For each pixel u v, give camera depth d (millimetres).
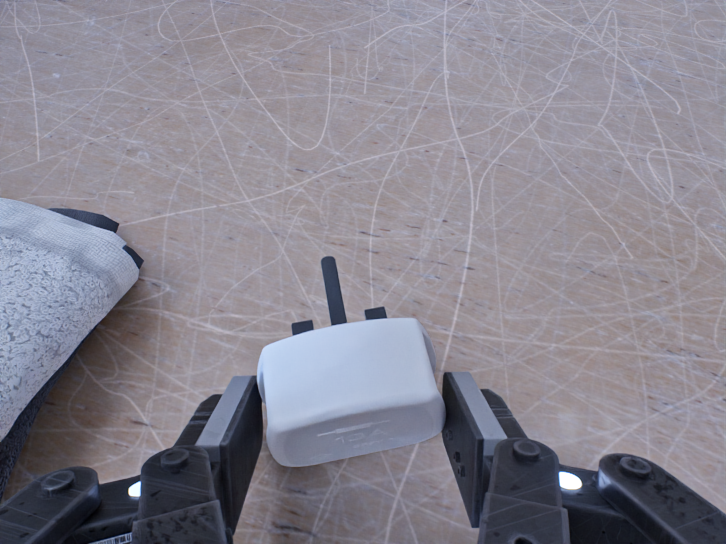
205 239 184
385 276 174
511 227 183
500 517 70
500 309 166
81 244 143
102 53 244
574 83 224
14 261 133
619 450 142
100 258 143
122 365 159
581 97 219
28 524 76
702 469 138
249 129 214
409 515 134
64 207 194
